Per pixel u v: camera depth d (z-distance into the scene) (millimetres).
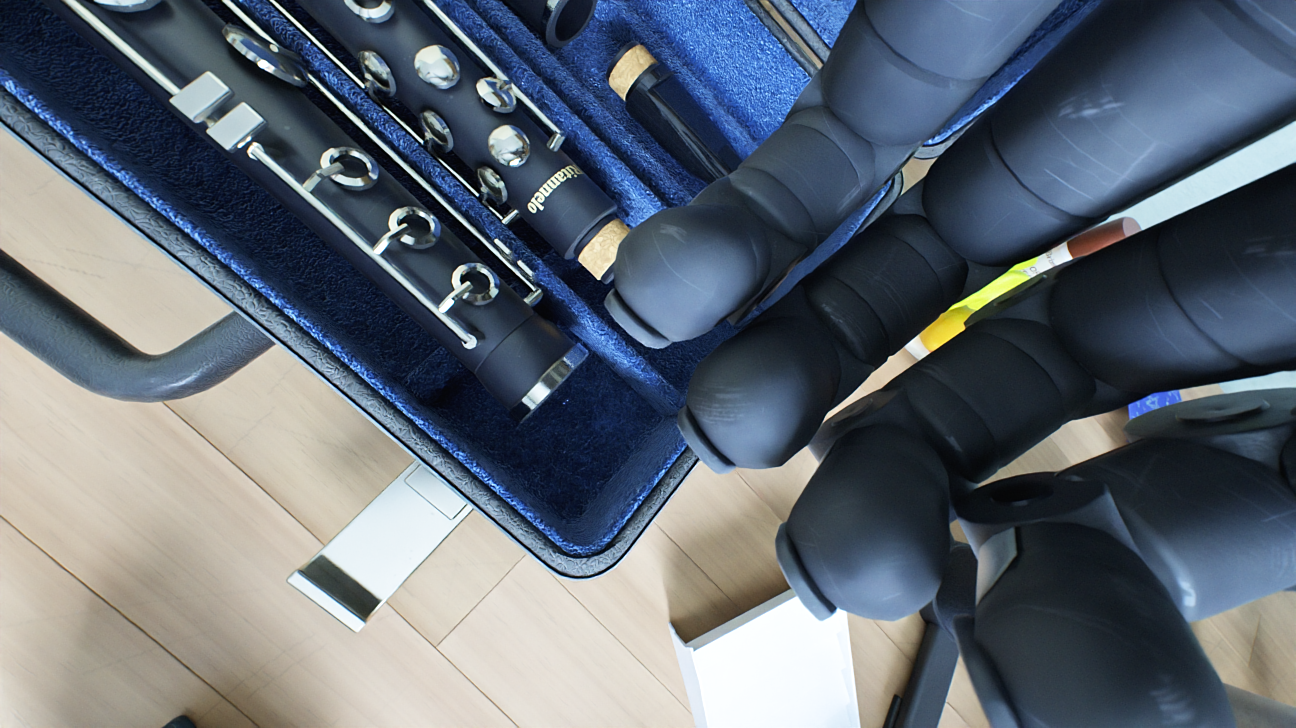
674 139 205
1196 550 53
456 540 172
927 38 64
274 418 160
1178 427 64
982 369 73
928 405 73
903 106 73
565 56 214
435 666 163
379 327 168
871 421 72
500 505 133
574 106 200
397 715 157
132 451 148
